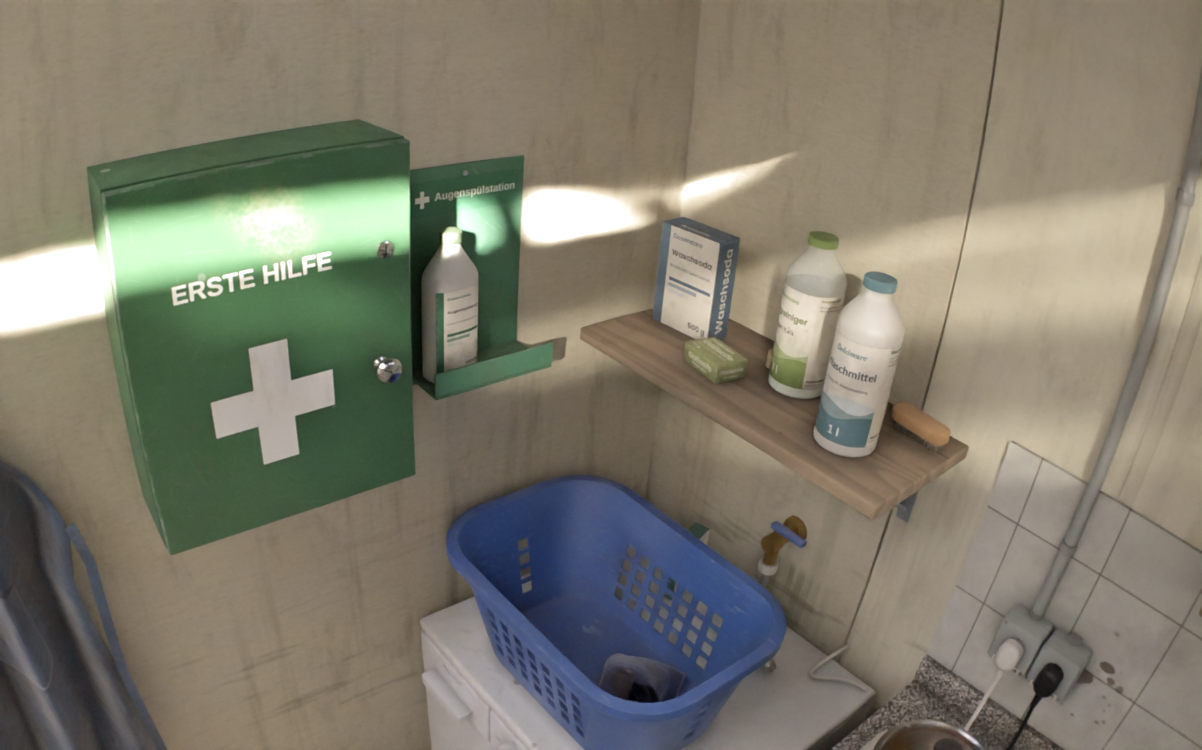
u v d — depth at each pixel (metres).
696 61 1.348
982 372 1.084
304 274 0.929
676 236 1.330
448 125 1.128
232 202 0.837
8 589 0.874
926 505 1.215
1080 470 0.986
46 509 0.911
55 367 0.912
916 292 1.141
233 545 1.194
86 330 0.923
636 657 1.272
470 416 1.383
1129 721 0.957
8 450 0.906
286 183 0.867
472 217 1.213
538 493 1.411
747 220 1.363
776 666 1.350
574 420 1.539
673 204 1.460
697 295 1.334
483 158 1.187
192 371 0.888
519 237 1.281
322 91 0.992
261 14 0.894
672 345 1.340
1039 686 1.012
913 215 1.110
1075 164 0.888
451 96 1.109
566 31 1.172
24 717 1.022
